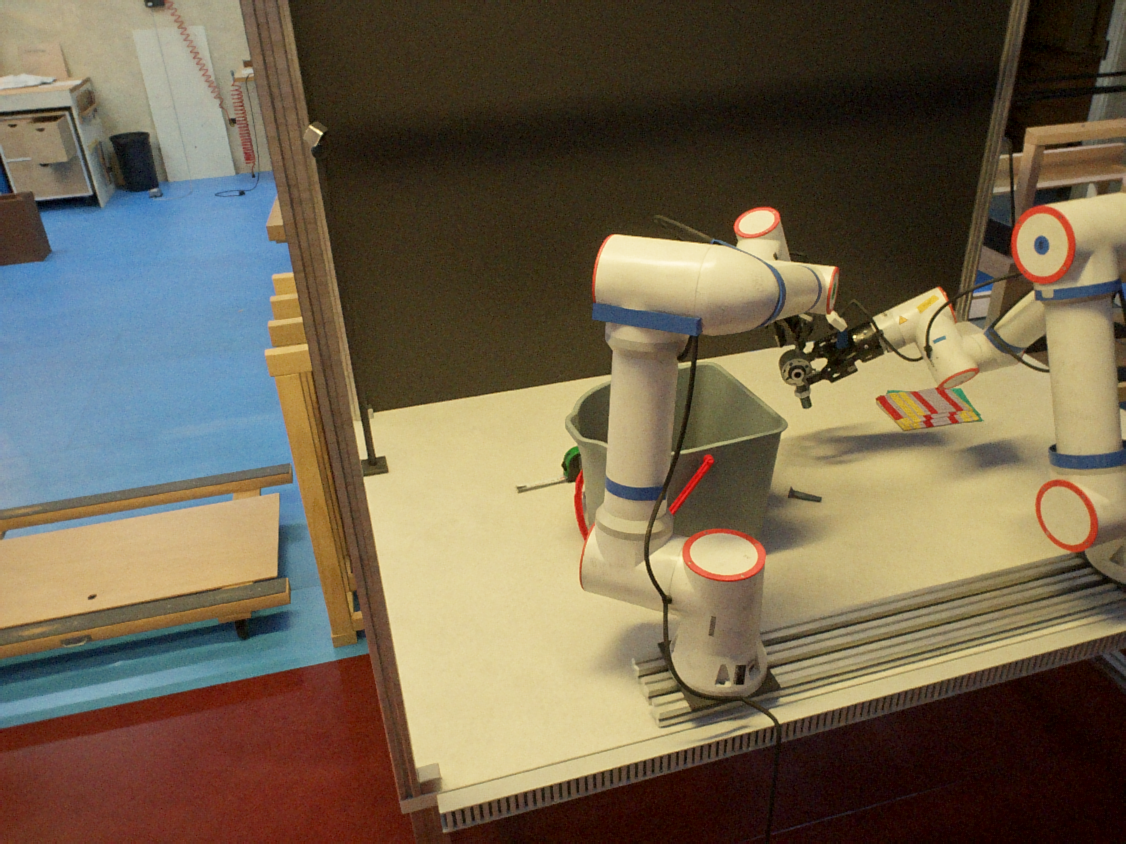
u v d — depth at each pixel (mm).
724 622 1235
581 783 1239
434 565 1645
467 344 2156
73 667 2567
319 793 2160
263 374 4236
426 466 1948
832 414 2080
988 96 2230
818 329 2421
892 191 2283
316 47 1765
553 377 2265
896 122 2194
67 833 2086
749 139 2109
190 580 2685
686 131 2057
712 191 2145
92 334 4754
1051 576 1532
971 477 1829
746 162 2134
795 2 1986
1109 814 2024
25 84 6798
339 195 1911
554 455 1968
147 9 7101
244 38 7373
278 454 3579
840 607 1503
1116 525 1352
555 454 1971
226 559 2770
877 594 1528
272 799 2149
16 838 2078
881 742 2228
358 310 2042
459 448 2010
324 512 2377
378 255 1995
